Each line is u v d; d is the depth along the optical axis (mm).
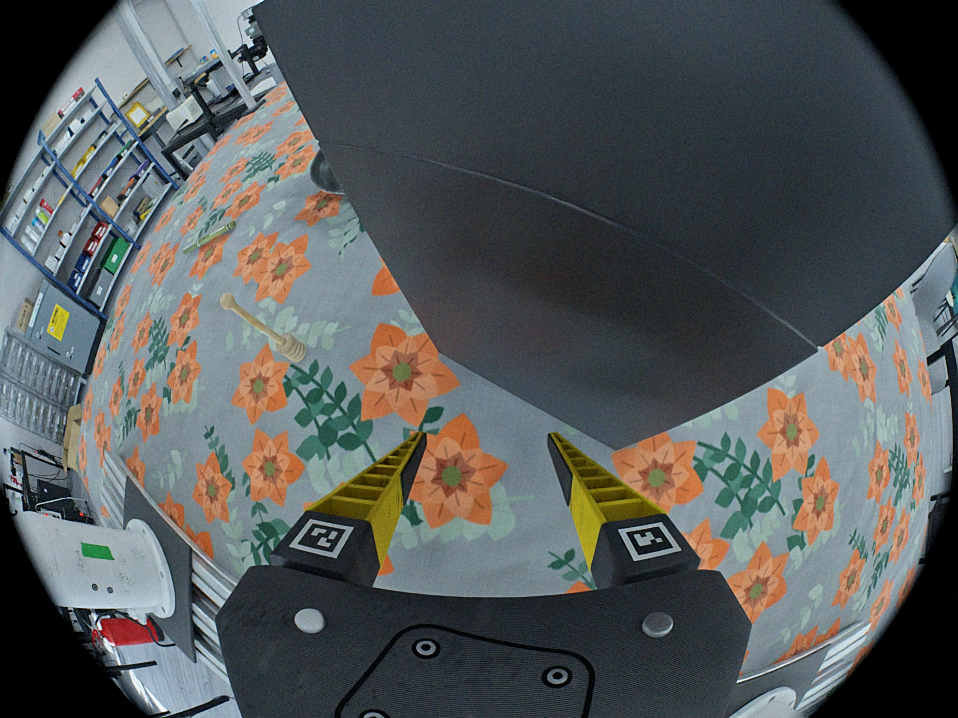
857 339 216
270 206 398
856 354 211
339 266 328
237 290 343
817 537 155
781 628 124
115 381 333
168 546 190
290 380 285
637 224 60
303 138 470
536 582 199
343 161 97
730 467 208
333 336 297
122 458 274
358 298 309
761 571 162
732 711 75
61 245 1026
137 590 124
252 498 243
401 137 74
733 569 172
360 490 99
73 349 1249
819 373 217
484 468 238
